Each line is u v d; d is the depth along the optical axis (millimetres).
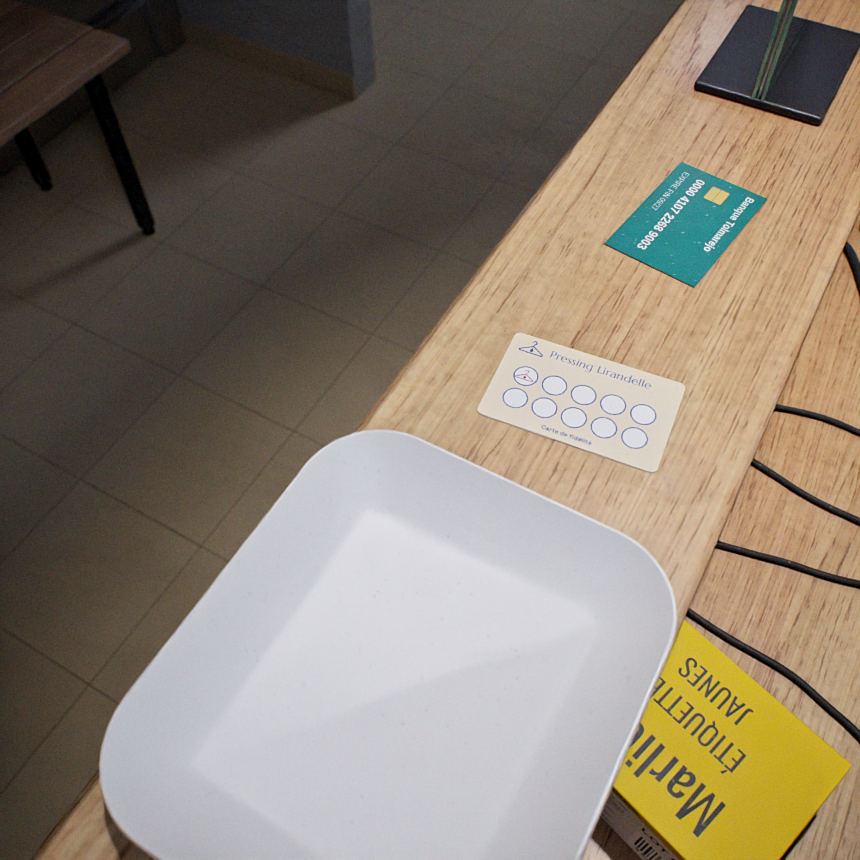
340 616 337
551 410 397
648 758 429
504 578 346
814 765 426
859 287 689
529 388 405
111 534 1615
